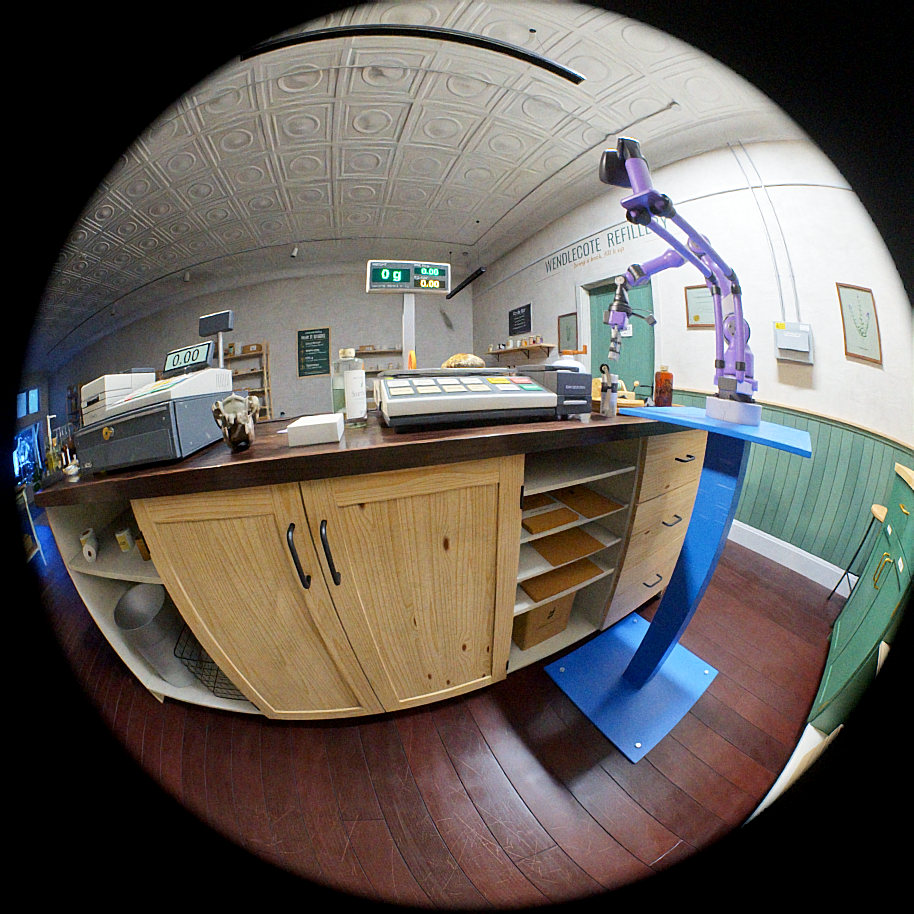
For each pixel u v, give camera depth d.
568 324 2.909
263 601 0.408
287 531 0.379
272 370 4.094
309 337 4.220
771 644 0.557
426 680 0.618
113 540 0.324
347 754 0.460
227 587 0.371
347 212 2.476
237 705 0.428
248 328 3.702
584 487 0.912
